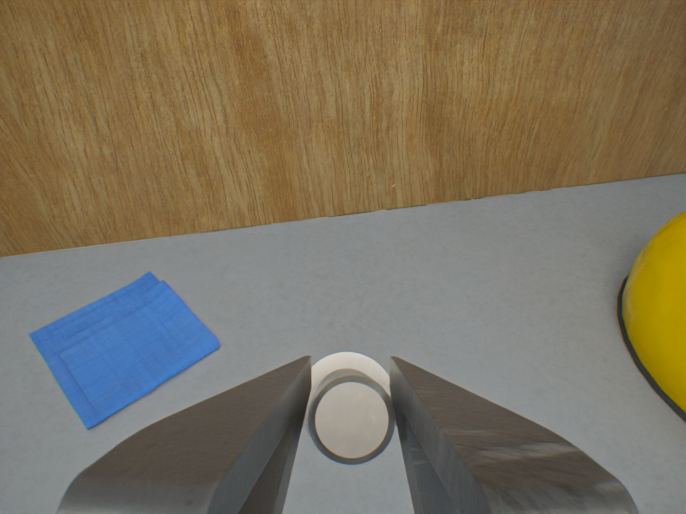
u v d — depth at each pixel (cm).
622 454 40.6
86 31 44.0
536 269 56.2
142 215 57.0
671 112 63.5
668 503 37.8
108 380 44.5
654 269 45.9
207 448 8.0
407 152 59.0
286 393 11.1
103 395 43.2
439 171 61.8
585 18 53.0
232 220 60.0
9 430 41.4
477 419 9.4
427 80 53.7
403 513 37.1
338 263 56.5
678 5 54.3
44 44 43.9
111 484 6.9
